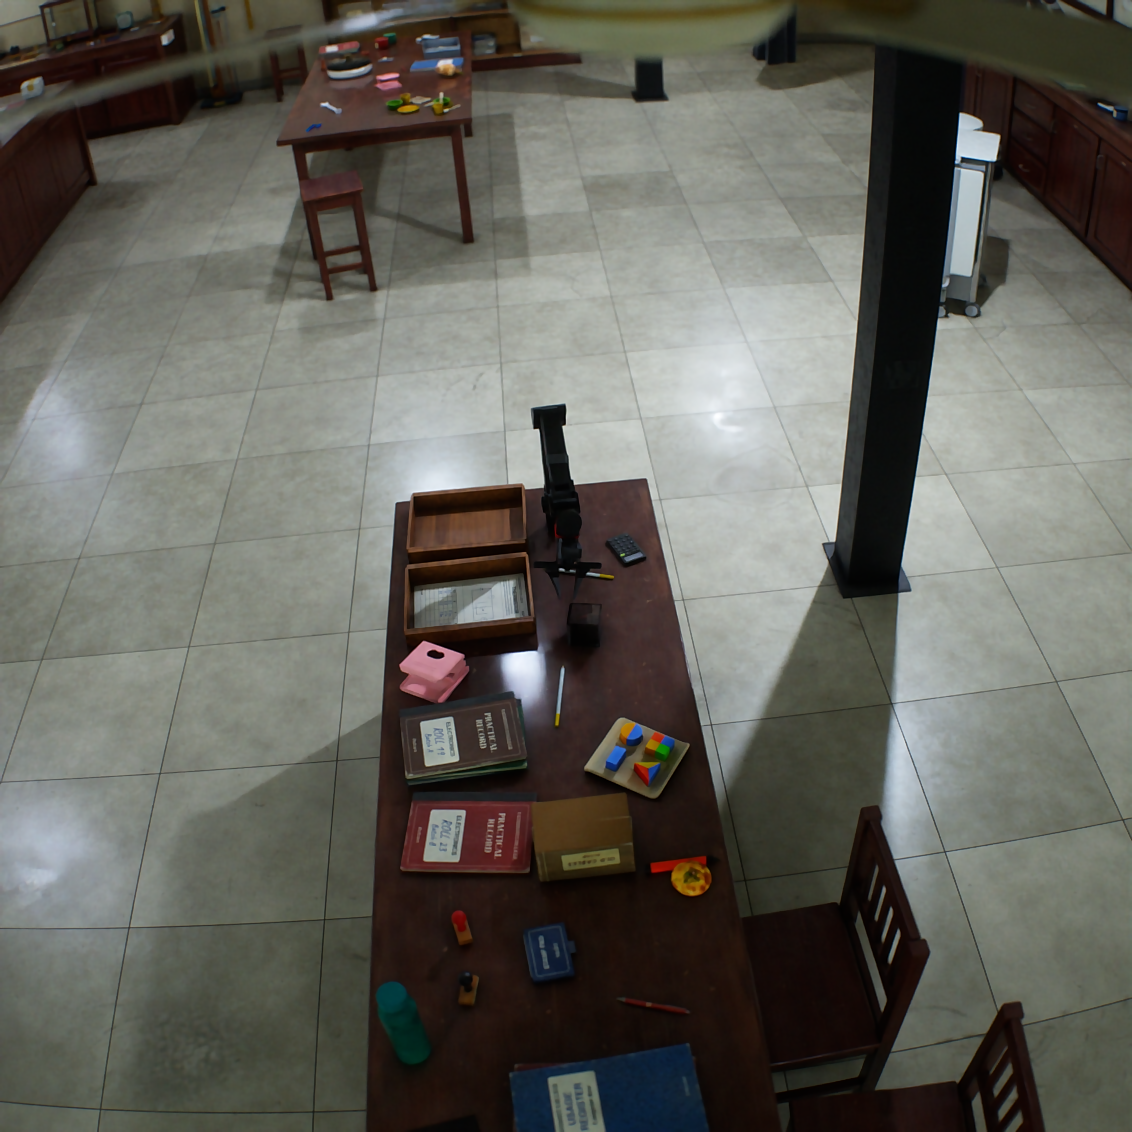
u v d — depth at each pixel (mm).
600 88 8772
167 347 5769
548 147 7696
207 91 9601
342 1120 2599
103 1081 2673
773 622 3889
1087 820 3133
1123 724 3402
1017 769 3310
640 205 6767
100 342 5898
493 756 2498
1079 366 5094
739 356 5283
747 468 4589
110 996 2882
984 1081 2008
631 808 2411
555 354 5394
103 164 8423
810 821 3235
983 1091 1995
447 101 6060
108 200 7707
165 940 3029
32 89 7213
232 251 6685
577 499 2817
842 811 3252
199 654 3940
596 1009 2046
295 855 3251
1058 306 5567
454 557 3080
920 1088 2143
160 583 4260
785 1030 2286
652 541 3099
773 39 8232
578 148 7642
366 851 3252
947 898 2985
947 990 2764
